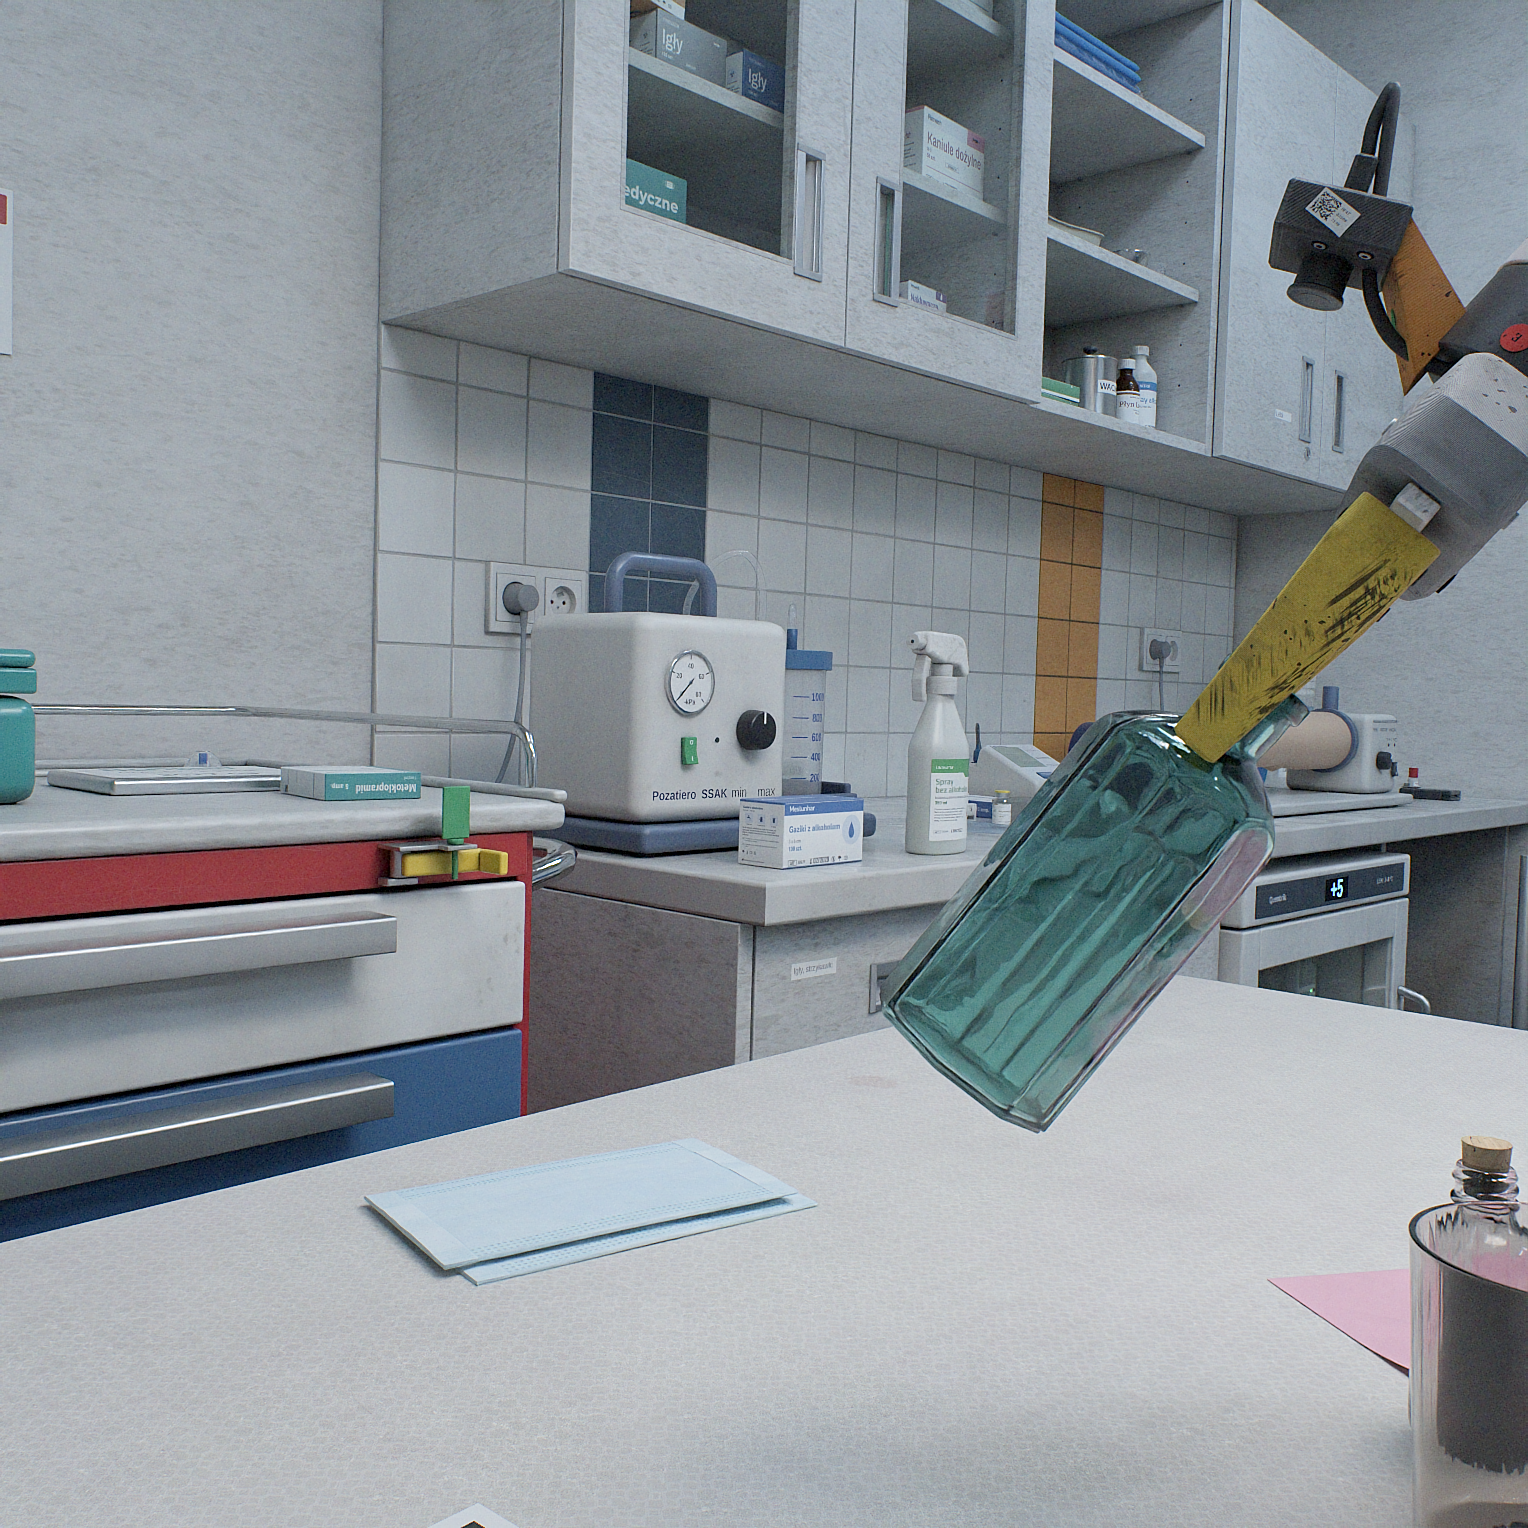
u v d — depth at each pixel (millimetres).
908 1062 981
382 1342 543
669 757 1407
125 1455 460
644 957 1341
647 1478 455
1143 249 2418
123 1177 895
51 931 858
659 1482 453
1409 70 2842
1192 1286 617
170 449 1475
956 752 1495
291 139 1550
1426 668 2833
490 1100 1088
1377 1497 456
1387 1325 582
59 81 1383
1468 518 376
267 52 1527
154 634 1473
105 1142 852
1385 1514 447
